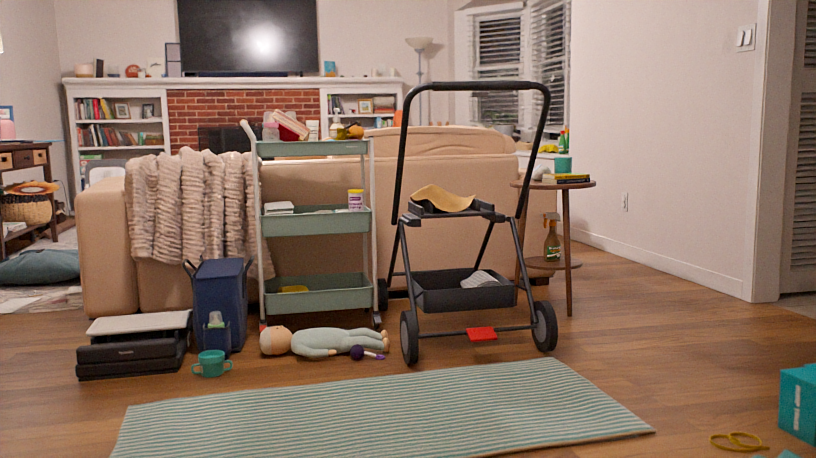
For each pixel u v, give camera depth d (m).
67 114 7.287
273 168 3.059
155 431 1.911
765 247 3.135
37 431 1.967
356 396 2.133
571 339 2.682
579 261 3.112
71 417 2.055
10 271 3.713
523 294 3.400
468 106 7.749
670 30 3.694
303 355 2.483
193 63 7.303
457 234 3.359
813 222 3.277
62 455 1.817
